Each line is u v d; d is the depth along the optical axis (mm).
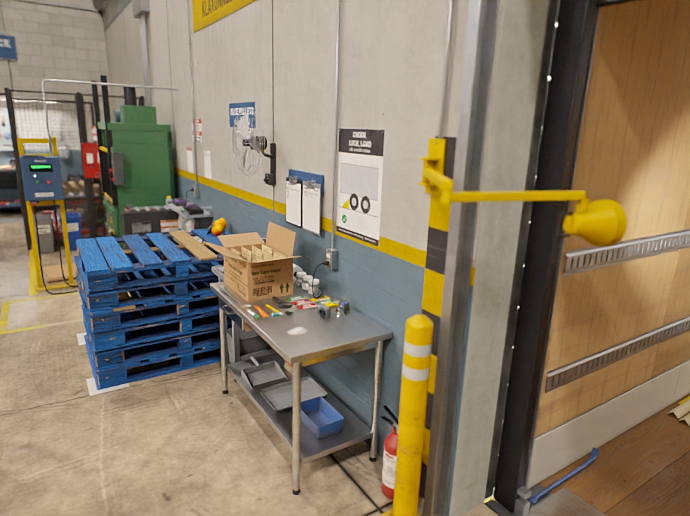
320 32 2743
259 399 2886
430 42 2016
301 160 3117
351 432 2602
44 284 5064
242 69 3784
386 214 2410
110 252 3542
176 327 3656
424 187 2149
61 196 4961
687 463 2746
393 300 2443
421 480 2412
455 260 1899
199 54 4658
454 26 1895
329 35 2667
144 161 5571
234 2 3752
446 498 2252
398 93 2227
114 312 3221
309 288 2936
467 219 1937
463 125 1784
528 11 1766
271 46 3299
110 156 5366
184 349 3593
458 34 1883
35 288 5192
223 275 3296
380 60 2311
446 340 1996
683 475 2647
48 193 4892
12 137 6353
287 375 3177
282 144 3328
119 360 3341
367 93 2430
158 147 5619
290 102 3155
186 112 5276
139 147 5507
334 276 2925
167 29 5554
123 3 7626
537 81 1883
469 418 2167
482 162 1854
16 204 9130
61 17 9230
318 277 3102
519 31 1765
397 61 2207
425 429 2338
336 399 2914
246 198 4030
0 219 8647
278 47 3212
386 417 2458
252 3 3483
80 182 8575
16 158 6430
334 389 3090
